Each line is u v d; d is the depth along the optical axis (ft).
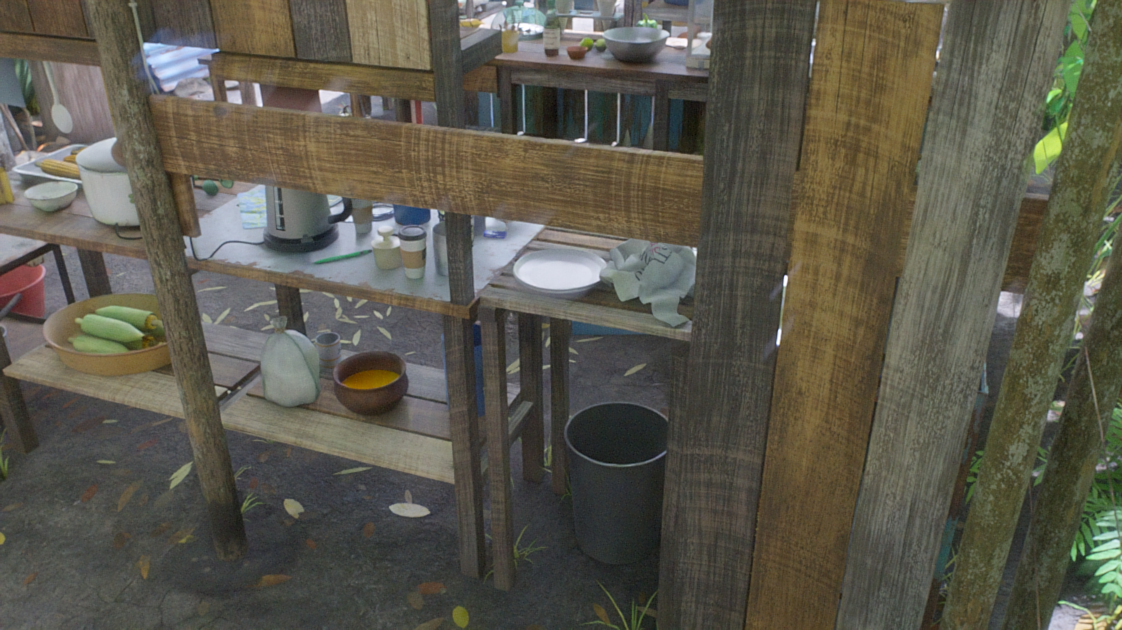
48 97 17.811
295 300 9.264
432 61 5.920
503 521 7.537
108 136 18.264
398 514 8.744
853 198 5.014
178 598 7.849
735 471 6.075
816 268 5.263
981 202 4.794
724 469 6.098
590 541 8.129
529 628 7.533
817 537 6.082
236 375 9.001
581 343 11.428
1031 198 4.705
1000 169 4.692
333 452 8.000
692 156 5.268
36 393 10.552
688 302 6.513
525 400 8.716
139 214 6.698
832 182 5.015
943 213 4.885
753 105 4.979
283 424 8.296
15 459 9.506
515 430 8.364
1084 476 6.015
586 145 5.446
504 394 7.040
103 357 8.824
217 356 9.307
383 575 8.064
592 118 13.874
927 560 5.868
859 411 5.569
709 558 6.478
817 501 5.958
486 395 7.009
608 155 5.397
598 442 8.449
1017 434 5.123
